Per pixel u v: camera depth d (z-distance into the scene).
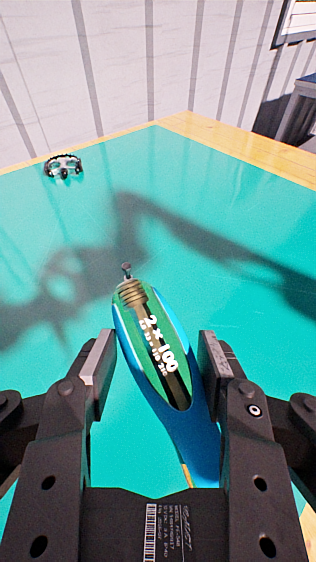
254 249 0.492
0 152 0.759
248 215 0.567
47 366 0.334
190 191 0.631
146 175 0.682
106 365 0.095
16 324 0.375
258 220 0.555
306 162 0.750
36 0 0.620
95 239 0.505
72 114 0.847
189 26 0.972
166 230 0.527
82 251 0.481
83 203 0.589
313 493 0.062
